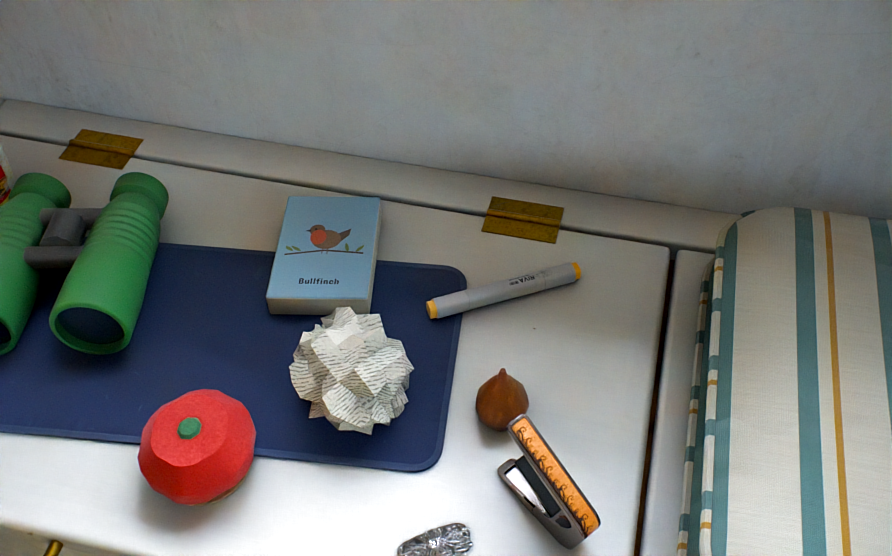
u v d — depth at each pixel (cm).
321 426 60.7
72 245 67.0
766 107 65.3
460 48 68.5
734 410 51.2
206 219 74.5
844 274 56.8
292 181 77.5
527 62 67.8
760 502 47.4
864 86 62.3
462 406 61.6
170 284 69.6
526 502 56.0
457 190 75.6
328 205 71.7
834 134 65.4
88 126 83.0
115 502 58.1
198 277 70.0
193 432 55.5
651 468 58.4
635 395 61.6
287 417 61.3
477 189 75.6
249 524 56.6
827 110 64.2
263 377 63.5
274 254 71.3
